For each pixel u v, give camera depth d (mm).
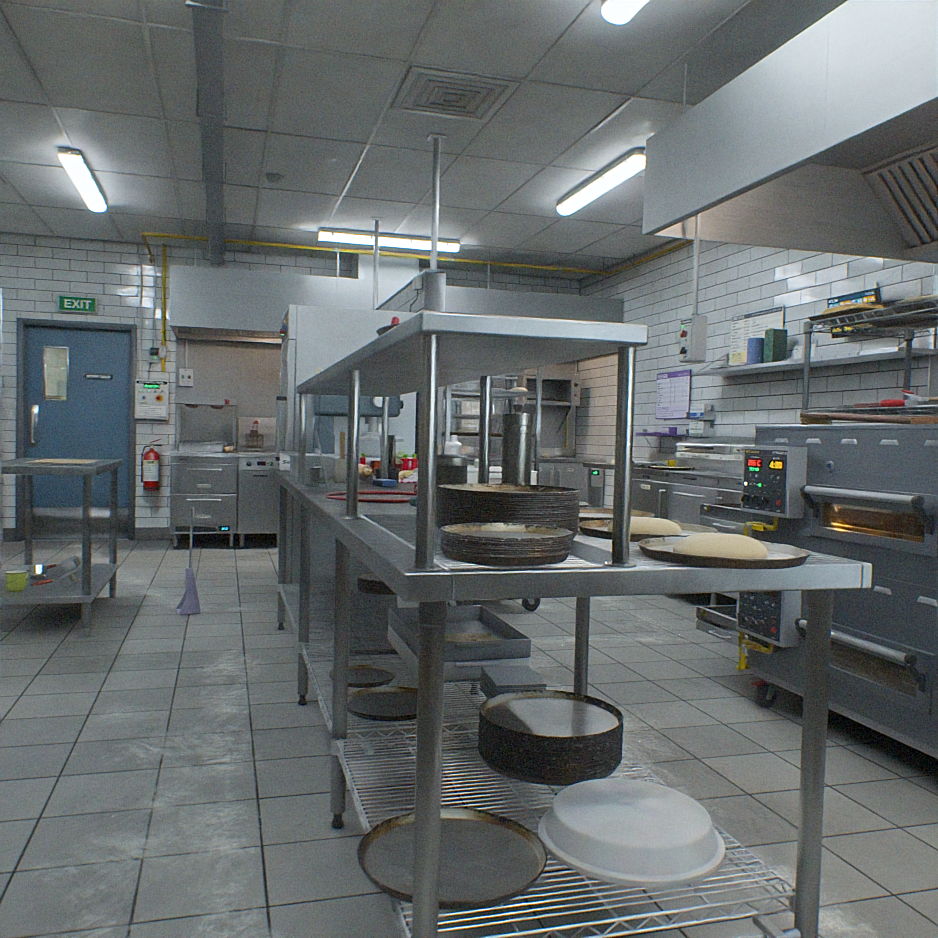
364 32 3771
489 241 7741
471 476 2895
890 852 2302
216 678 3756
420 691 1332
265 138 5173
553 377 8958
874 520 3357
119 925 1877
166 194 6461
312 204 6643
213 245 7588
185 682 3685
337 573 2328
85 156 5601
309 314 4867
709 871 1647
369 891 2039
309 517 3388
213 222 6746
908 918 1982
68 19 3722
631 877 1609
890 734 2834
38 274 7968
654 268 7831
